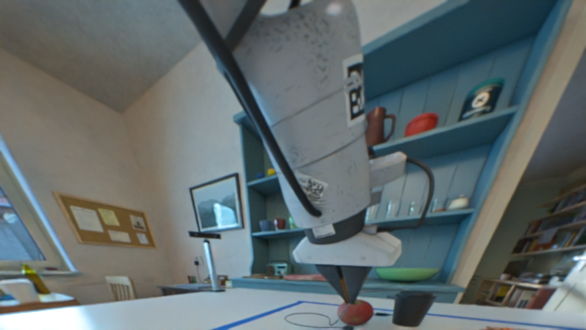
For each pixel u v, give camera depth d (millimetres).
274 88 97
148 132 1501
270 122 111
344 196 141
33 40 1050
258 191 1183
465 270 955
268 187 1122
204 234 745
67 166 1394
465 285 980
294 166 128
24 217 1314
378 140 769
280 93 98
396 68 696
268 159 1135
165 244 2035
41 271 1382
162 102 1330
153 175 1678
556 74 628
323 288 909
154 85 1304
